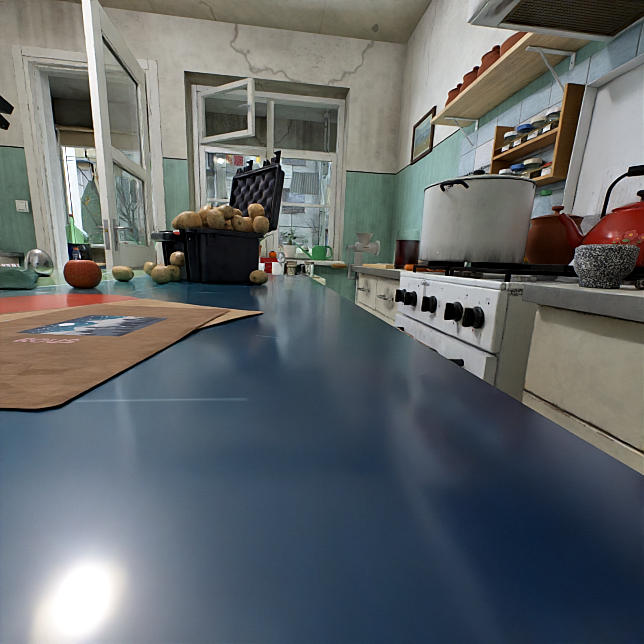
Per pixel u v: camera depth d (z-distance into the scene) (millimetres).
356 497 105
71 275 643
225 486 108
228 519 95
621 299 390
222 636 66
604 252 478
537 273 631
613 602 75
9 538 86
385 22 2421
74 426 142
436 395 189
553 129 1113
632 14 914
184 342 284
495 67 1233
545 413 531
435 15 2154
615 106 979
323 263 2824
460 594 76
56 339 265
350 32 2539
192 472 115
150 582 76
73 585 75
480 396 190
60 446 127
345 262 2944
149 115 2526
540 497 109
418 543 89
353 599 74
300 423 151
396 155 2816
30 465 115
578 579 81
